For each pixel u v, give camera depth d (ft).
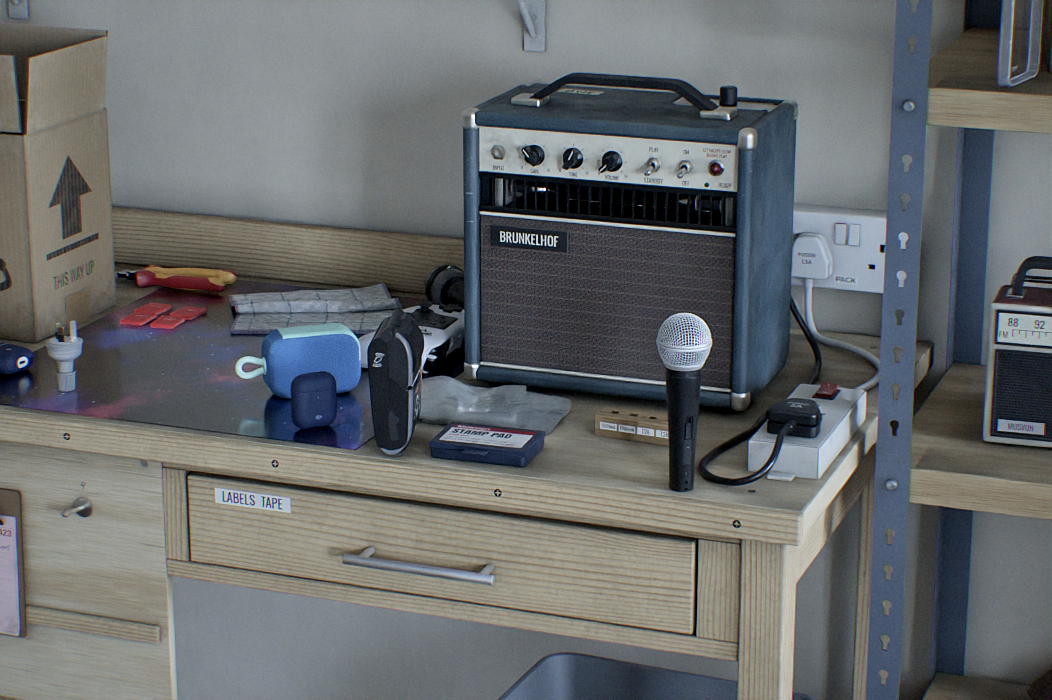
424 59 9.508
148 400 8.320
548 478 7.566
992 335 7.952
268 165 9.882
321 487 7.952
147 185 10.112
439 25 9.446
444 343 8.578
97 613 8.413
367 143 9.695
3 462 8.385
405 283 9.661
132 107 10.038
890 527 7.921
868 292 9.111
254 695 10.610
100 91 9.204
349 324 9.176
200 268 9.803
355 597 8.017
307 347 8.285
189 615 10.620
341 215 9.823
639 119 8.029
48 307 9.041
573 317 8.265
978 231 8.823
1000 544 9.190
